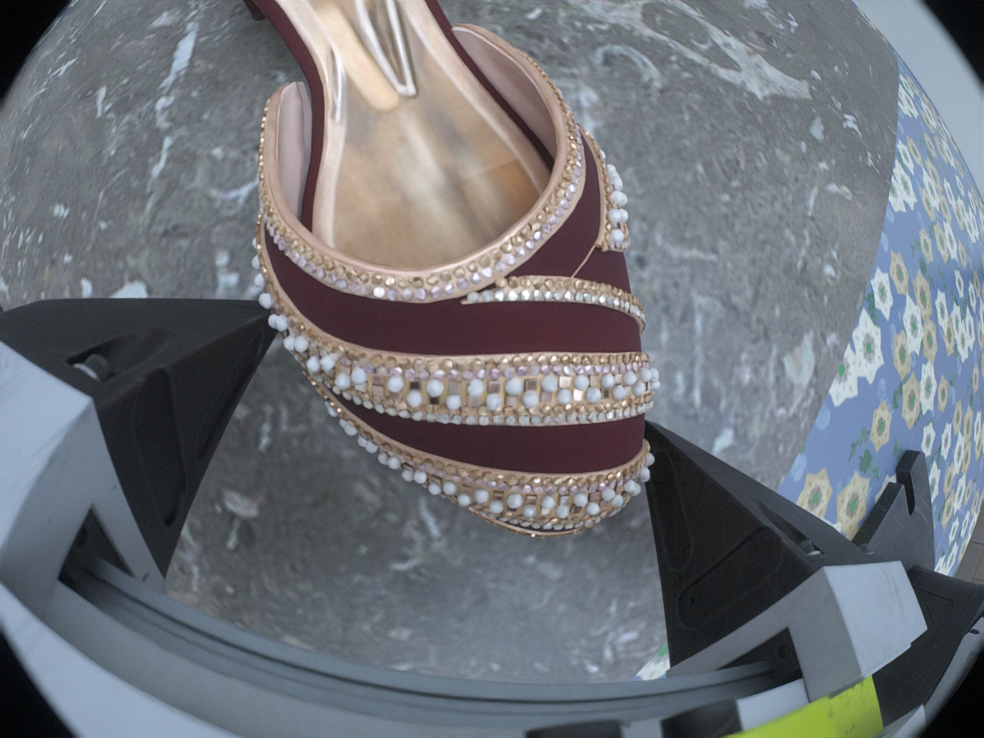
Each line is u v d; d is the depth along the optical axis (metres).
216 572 0.099
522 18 0.116
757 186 0.126
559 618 0.113
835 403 0.133
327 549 0.104
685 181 0.122
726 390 0.122
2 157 0.078
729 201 0.124
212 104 0.101
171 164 0.099
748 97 0.128
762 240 0.126
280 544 0.103
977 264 0.171
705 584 0.071
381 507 0.107
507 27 0.115
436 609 0.108
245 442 0.102
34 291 0.088
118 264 0.096
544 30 0.117
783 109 0.131
